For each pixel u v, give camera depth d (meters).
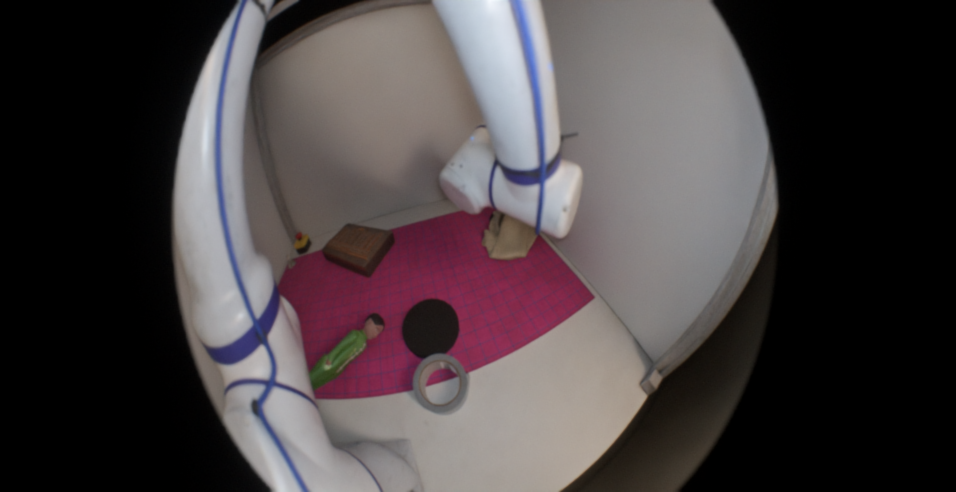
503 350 0.374
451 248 0.654
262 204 0.431
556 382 0.301
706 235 0.144
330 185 0.678
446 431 0.240
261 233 0.414
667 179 0.222
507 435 0.231
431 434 0.233
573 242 0.547
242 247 0.078
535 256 0.605
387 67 0.565
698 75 0.084
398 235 0.723
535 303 0.466
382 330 0.386
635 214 0.317
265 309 0.096
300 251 0.617
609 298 0.419
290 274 0.519
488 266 0.582
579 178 0.218
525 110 0.141
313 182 0.631
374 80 0.570
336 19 0.341
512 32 0.092
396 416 0.252
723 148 0.081
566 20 0.314
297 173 0.572
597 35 0.258
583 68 0.342
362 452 0.135
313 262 0.587
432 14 0.511
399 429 0.231
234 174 0.060
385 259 0.614
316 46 0.373
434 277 0.553
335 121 0.572
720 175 0.099
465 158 0.303
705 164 0.129
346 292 0.491
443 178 0.311
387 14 0.444
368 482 0.079
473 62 0.118
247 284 0.079
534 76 0.098
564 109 0.456
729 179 0.080
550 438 0.212
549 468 0.164
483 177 0.284
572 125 0.447
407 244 0.677
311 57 0.385
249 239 0.094
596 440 0.179
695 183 0.159
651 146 0.242
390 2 0.399
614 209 0.376
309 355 0.303
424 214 0.842
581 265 0.524
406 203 0.879
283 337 0.120
